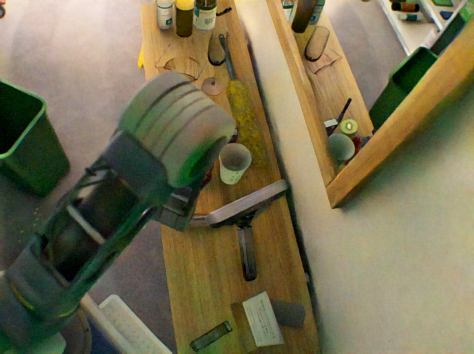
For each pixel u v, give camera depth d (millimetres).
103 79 2054
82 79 2038
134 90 2048
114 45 2166
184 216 647
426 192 480
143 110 367
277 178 1035
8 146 1780
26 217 1680
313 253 911
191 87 390
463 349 421
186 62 1164
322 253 856
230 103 1086
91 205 392
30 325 380
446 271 451
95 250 402
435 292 474
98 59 2109
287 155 1021
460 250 423
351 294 727
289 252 952
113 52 2143
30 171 1489
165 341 1544
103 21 2239
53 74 2030
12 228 1649
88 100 1986
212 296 883
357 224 680
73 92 1996
